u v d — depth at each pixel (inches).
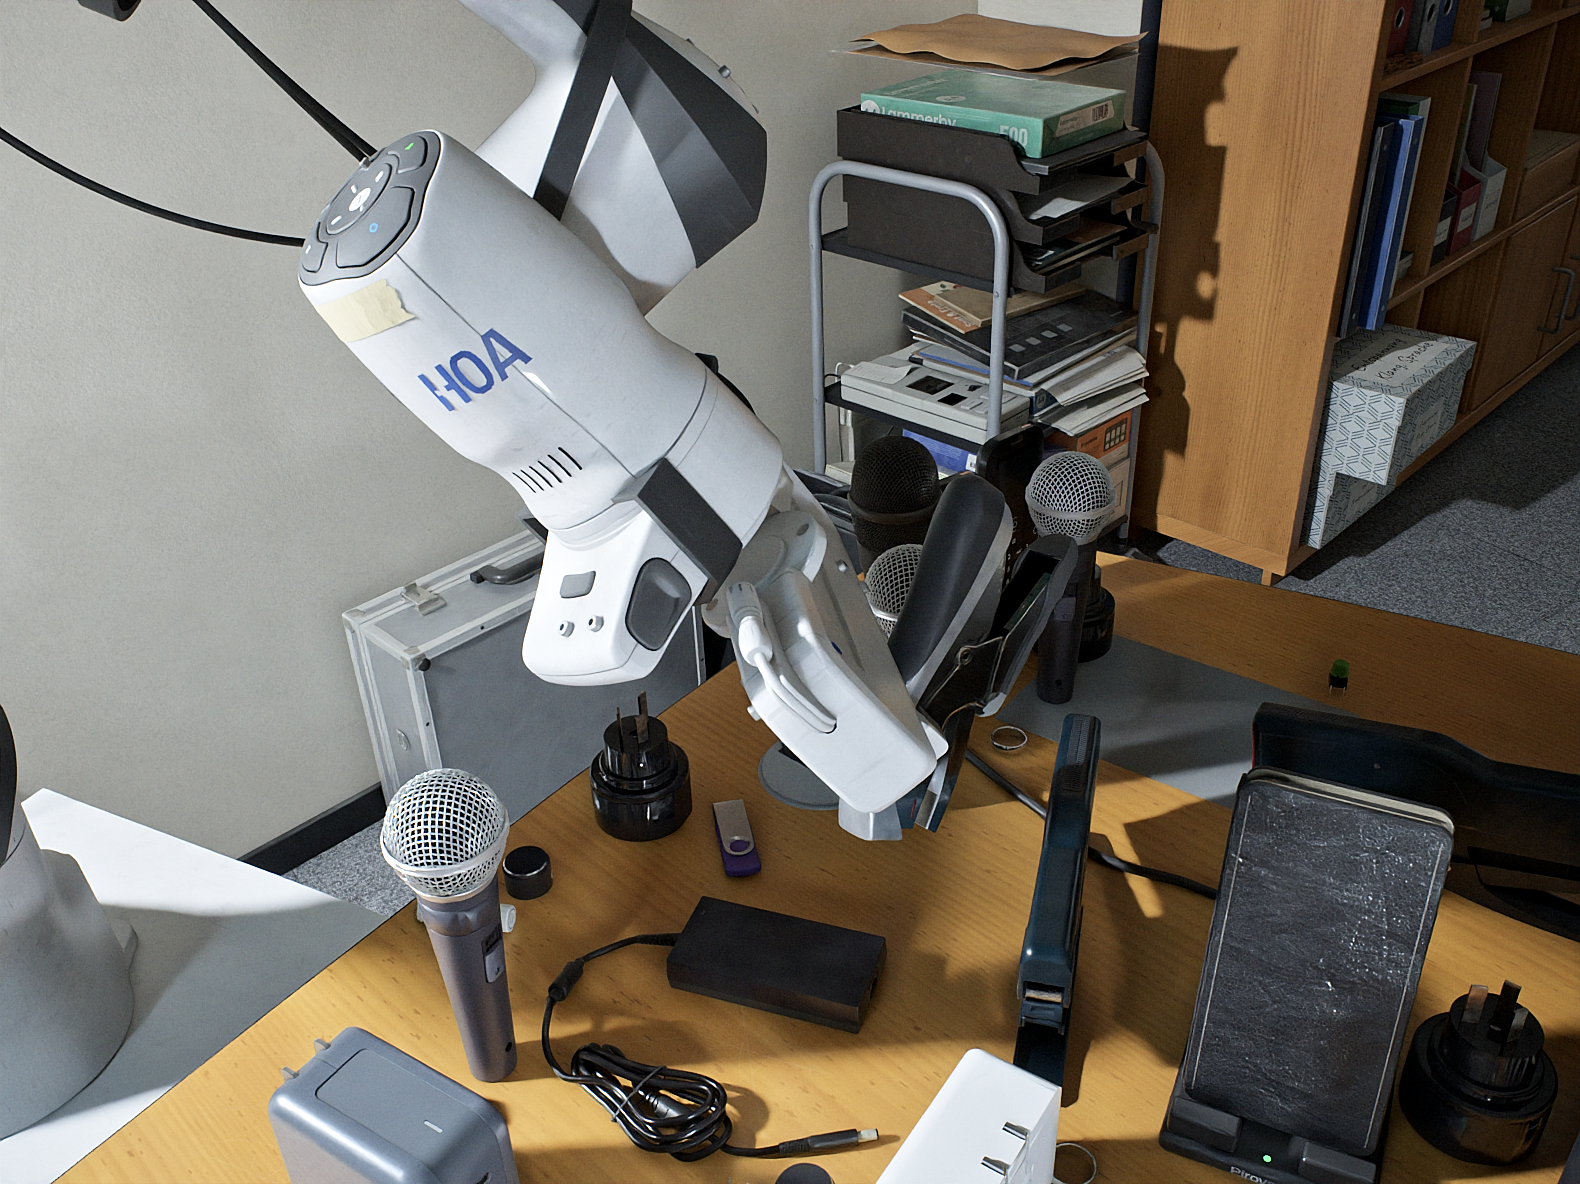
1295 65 77.11
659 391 19.69
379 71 61.50
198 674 65.22
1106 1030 25.18
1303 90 77.34
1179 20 80.78
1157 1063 24.51
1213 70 80.52
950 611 24.06
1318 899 21.12
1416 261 91.43
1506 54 95.66
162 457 60.39
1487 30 87.43
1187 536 94.63
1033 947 22.27
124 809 64.85
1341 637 35.78
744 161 21.68
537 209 19.02
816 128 82.22
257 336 61.63
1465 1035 22.13
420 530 71.56
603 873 29.26
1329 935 21.21
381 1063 20.90
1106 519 30.89
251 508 64.27
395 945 27.70
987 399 81.08
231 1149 23.72
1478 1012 22.21
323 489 66.65
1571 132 107.32
